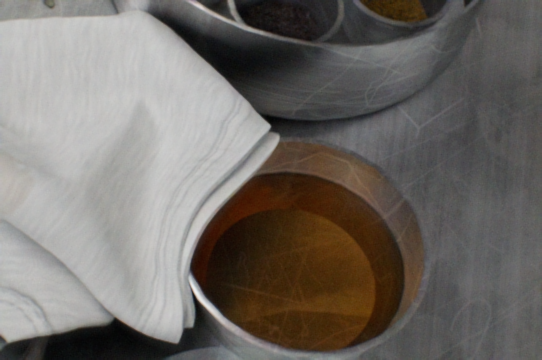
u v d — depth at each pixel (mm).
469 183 689
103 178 590
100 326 610
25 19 703
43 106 647
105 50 642
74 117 643
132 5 680
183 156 617
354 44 636
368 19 684
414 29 685
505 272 661
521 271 663
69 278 583
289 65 648
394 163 688
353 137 694
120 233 591
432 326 637
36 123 646
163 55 632
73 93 646
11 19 702
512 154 704
